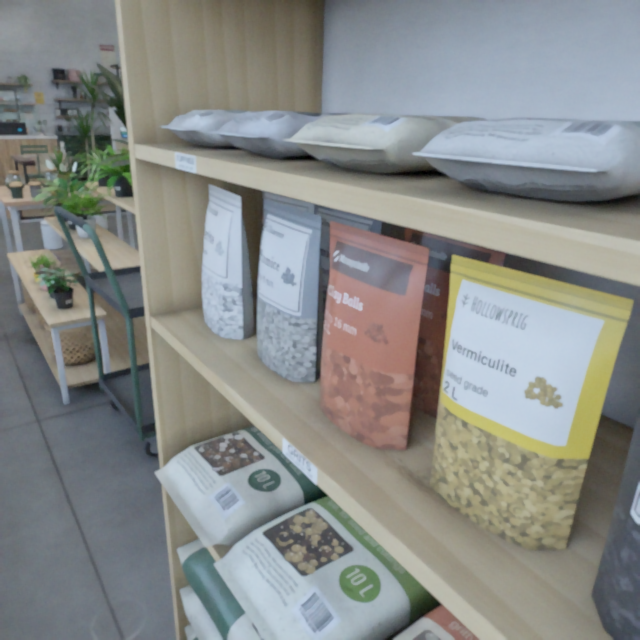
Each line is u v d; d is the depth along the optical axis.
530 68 0.731
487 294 0.503
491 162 0.381
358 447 0.650
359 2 0.976
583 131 0.360
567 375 0.446
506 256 0.819
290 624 0.770
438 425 0.560
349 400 0.661
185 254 1.050
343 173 0.560
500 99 0.778
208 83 0.974
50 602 1.588
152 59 0.908
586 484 0.595
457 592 0.456
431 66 0.869
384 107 0.973
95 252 2.818
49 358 2.914
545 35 0.706
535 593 0.457
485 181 0.423
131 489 2.067
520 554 0.497
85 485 2.082
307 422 0.699
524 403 0.474
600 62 0.656
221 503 0.979
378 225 0.792
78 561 1.734
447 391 0.541
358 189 0.460
